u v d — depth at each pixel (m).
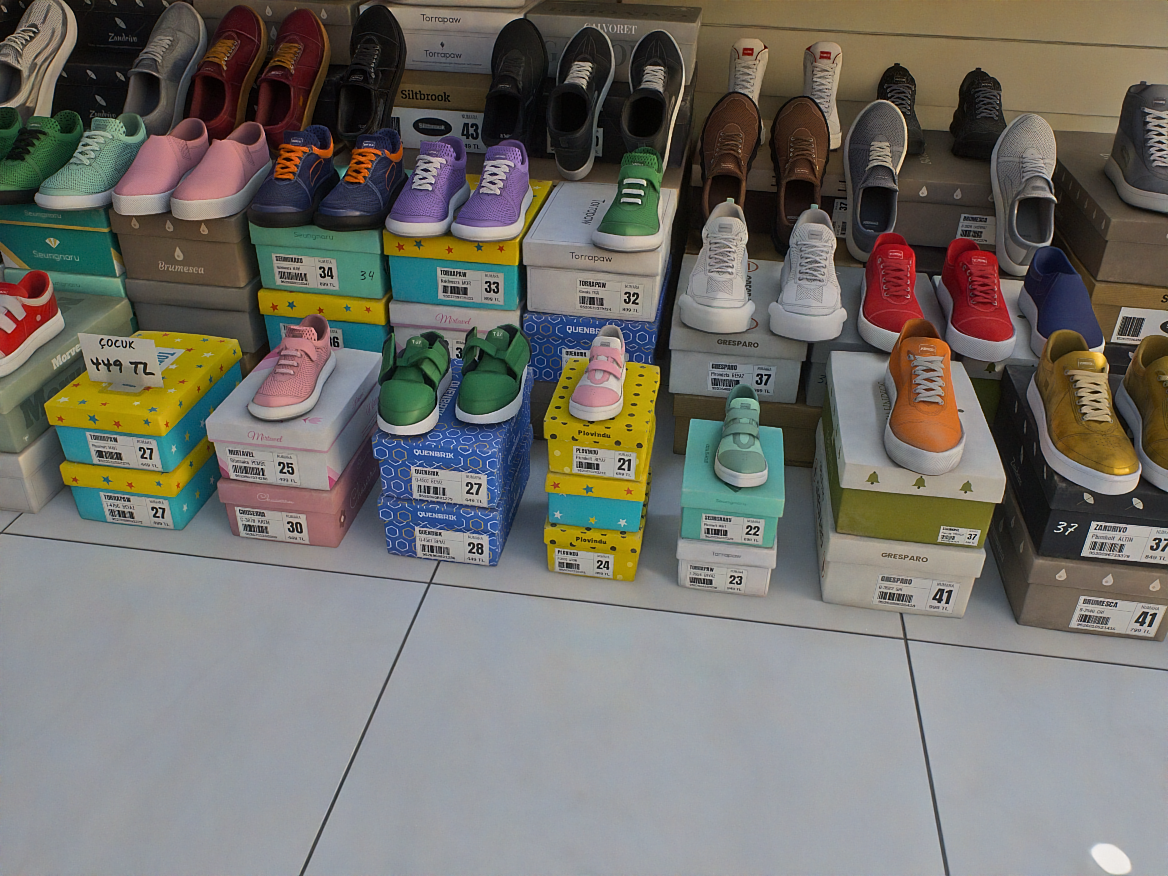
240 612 1.241
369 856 0.954
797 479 1.529
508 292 1.480
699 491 1.220
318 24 1.779
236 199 1.488
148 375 1.330
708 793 1.027
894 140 1.695
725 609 1.270
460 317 1.505
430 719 1.102
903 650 1.215
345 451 1.348
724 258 1.459
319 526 1.337
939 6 2.029
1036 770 1.063
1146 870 0.963
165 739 1.068
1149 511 1.144
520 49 1.710
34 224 1.535
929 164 1.815
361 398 1.376
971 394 1.321
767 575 1.271
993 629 1.251
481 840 0.972
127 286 1.566
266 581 1.293
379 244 1.471
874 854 0.971
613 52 1.812
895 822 1.003
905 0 2.032
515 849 0.965
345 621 1.232
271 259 1.512
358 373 1.394
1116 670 1.195
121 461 1.333
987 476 1.155
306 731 1.083
